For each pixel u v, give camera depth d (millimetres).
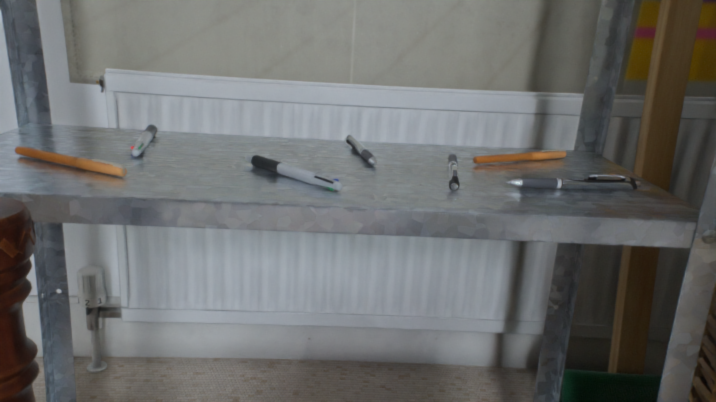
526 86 1111
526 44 1089
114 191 578
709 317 656
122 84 1022
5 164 640
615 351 1058
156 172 646
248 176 652
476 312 1174
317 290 1148
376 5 1060
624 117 1069
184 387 1143
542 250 1141
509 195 639
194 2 1049
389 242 1127
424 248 1134
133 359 1222
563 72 1106
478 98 1049
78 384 1142
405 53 1085
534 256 1143
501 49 1090
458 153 813
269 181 639
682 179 1109
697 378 682
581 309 1179
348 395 1144
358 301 1163
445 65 1094
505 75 1103
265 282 1139
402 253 1139
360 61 1087
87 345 1219
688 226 590
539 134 1072
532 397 1176
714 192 578
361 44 1078
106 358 1223
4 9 772
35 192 562
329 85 1039
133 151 693
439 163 755
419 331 1237
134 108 1041
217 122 1053
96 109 1098
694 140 1086
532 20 1077
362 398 1138
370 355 1250
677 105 954
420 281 1156
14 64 795
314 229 578
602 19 818
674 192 1120
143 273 1133
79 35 1060
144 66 1078
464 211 580
